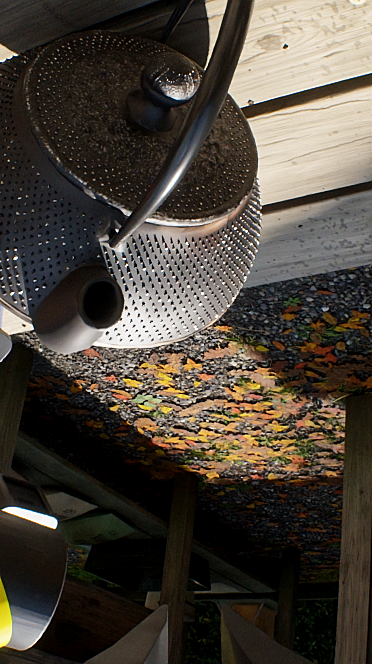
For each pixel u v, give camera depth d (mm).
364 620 2078
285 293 2024
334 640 4454
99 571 3408
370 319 2088
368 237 489
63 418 2850
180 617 2917
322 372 2359
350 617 2101
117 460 3141
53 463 2594
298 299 2042
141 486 3378
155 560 3160
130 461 3118
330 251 506
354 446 2346
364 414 2381
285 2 347
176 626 2883
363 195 456
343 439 2747
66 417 2840
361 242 494
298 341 2216
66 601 2509
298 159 437
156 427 2808
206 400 2579
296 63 378
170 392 2554
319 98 397
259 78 389
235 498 3400
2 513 373
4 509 419
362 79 389
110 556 3273
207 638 4886
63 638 2461
